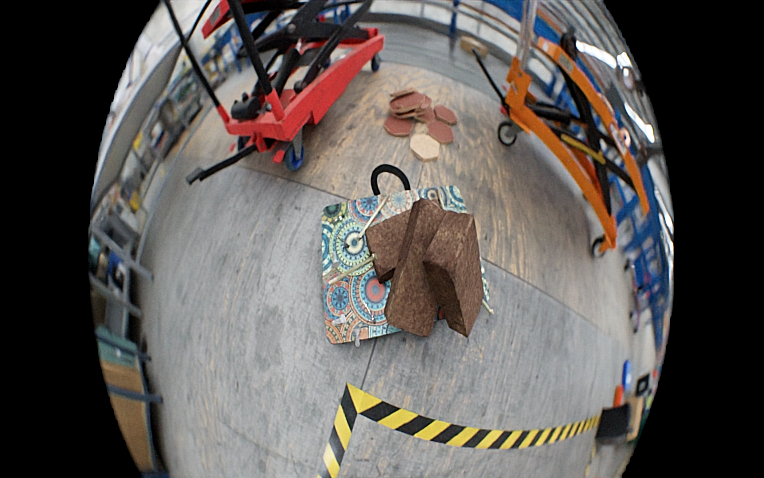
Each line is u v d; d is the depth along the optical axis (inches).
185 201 24.96
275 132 17.55
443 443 12.86
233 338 15.94
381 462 12.46
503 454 11.30
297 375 15.25
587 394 10.24
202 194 24.67
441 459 12.25
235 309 17.16
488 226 20.59
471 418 13.52
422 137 25.17
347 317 15.24
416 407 14.37
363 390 15.01
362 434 13.51
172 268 18.80
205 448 9.20
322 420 13.85
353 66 24.50
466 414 13.73
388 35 51.13
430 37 53.87
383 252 14.79
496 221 20.87
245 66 65.69
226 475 8.66
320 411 14.16
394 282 13.67
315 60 18.45
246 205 22.36
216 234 20.90
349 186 22.54
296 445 12.62
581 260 18.67
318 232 20.42
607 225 13.48
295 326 16.90
